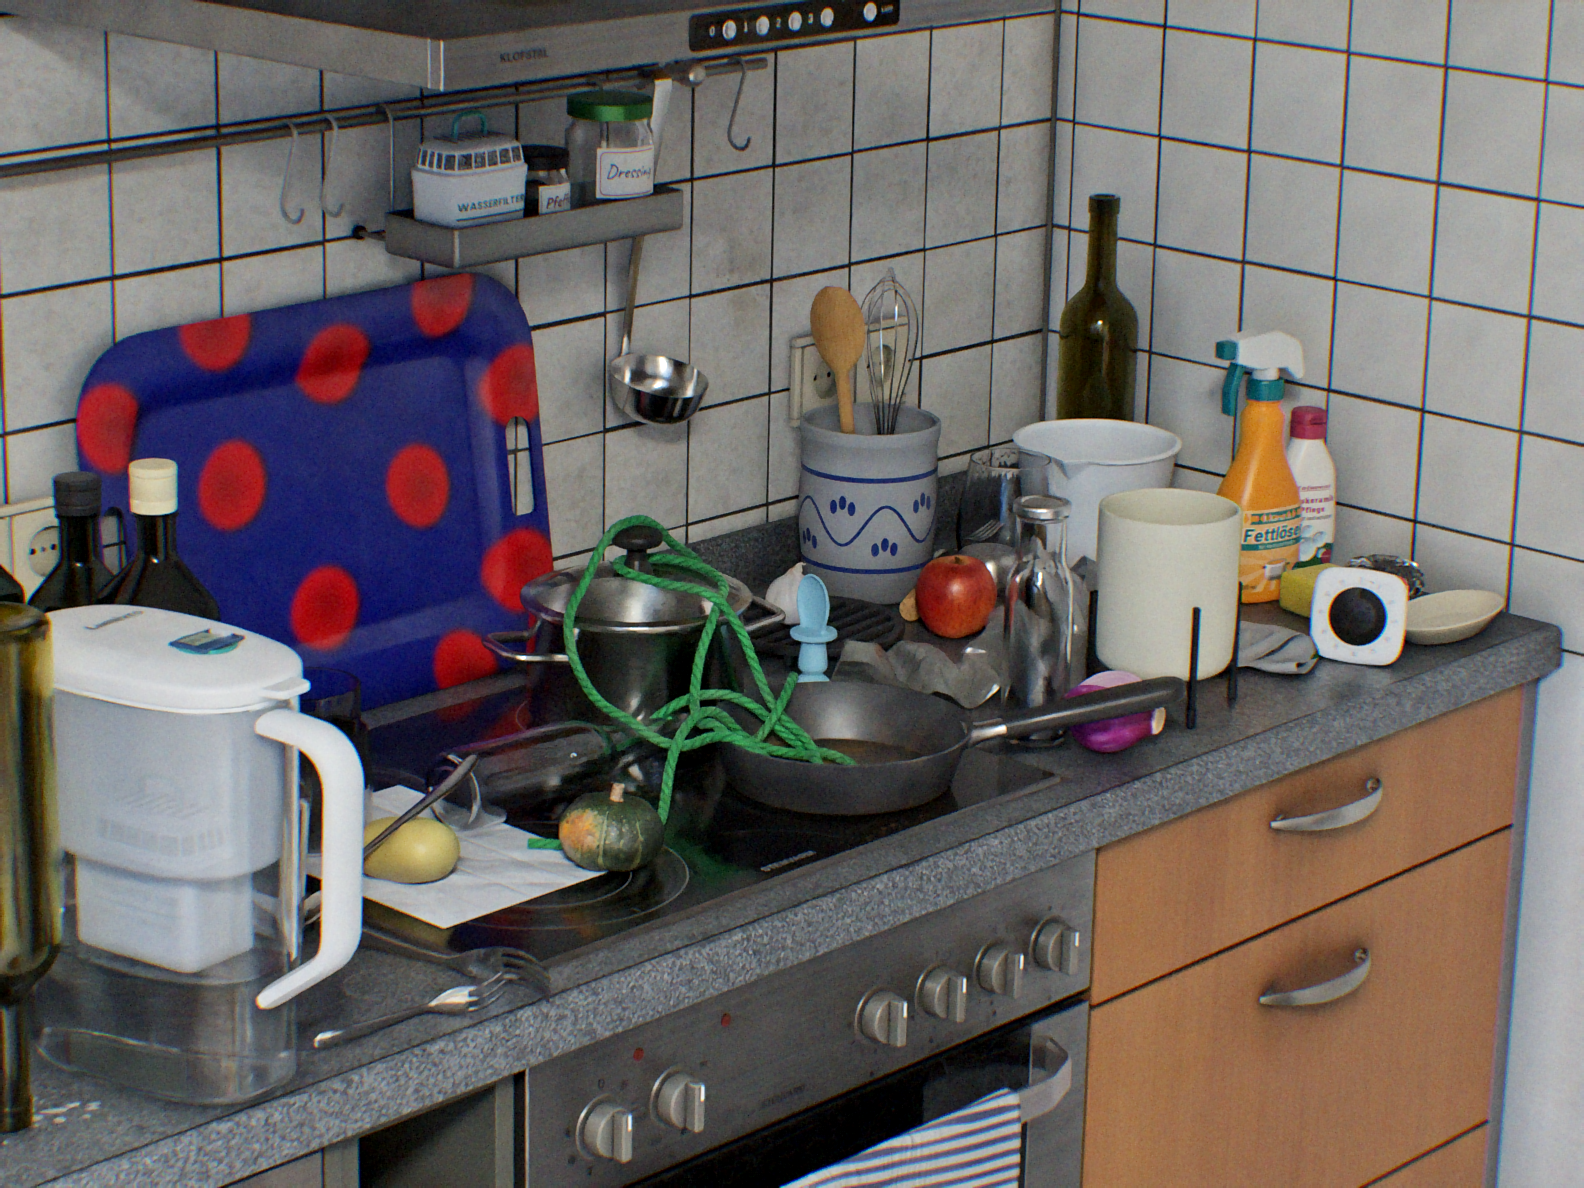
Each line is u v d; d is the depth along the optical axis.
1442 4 3.257
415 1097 2.369
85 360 2.803
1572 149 3.196
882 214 3.428
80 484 2.613
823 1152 2.715
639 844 2.640
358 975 2.483
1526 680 3.272
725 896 2.623
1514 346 3.274
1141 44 3.490
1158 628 2.989
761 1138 2.664
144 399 2.833
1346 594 3.175
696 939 2.557
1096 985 2.922
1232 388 3.292
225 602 2.919
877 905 2.670
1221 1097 3.086
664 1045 2.561
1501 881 3.349
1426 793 3.223
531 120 3.083
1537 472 3.283
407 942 2.540
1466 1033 3.360
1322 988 3.110
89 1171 2.191
